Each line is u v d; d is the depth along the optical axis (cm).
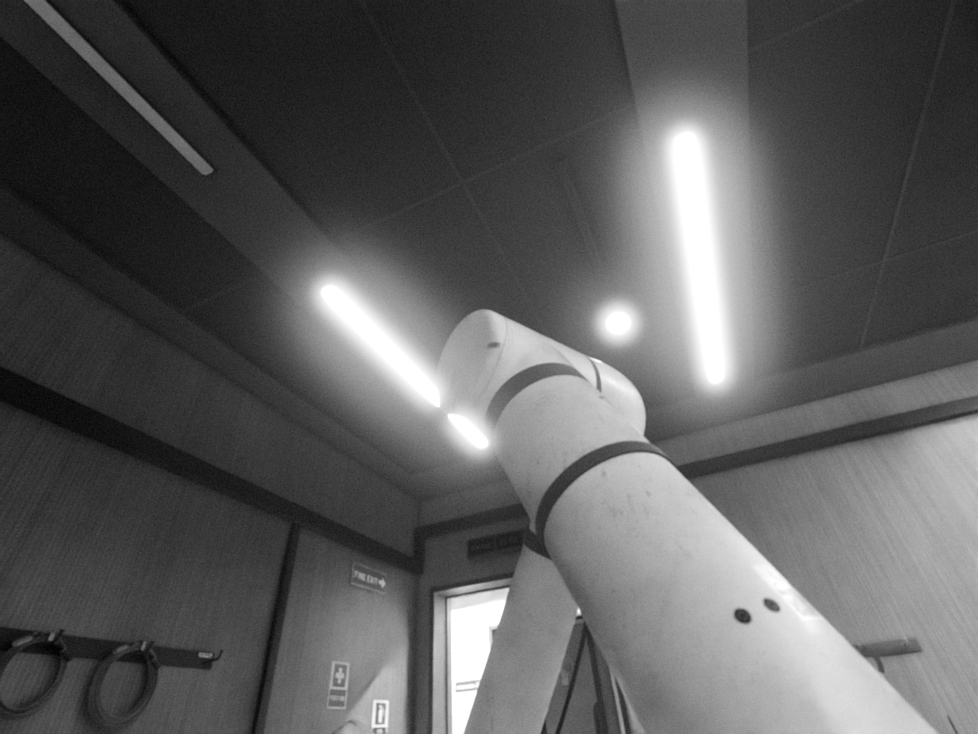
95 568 172.6
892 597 243.2
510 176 175.1
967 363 285.4
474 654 465.3
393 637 312.1
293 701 230.3
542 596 55.3
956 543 244.3
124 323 209.9
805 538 271.7
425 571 357.3
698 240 199.3
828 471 284.8
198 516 214.4
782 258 215.1
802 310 243.4
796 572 265.0
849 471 280.4
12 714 138.5
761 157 175.8
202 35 135.0
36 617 153.9
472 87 150.5
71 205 172.6
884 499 266.4
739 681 22.1
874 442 283.2
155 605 187.2
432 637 327.7
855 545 260.7
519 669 54.5
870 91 159.6
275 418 274.9
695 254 205.1
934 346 270.7
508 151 167.6
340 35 137.2
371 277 208.0
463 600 498.5
